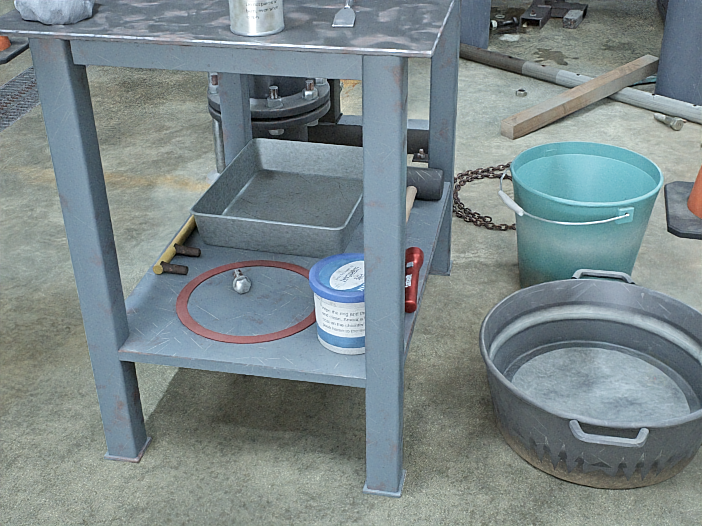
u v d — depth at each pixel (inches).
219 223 66.07
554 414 55.10
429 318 74.68
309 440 62.55
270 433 63.21
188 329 58.55
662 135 104.92
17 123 110.93
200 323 59.10
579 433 53.40
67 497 58.46
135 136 107.12
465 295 77.48
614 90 111.67
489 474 59.55
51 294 78.62
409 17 46.62
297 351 56.38
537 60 127.31
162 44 44.50
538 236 72.66
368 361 53.33
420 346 71.44
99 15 47.70
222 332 58.21
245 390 67.21
